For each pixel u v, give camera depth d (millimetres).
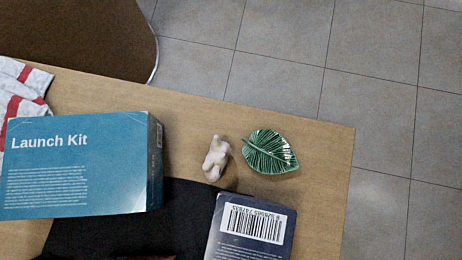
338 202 537
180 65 1327
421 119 1270
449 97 1292
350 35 1358
